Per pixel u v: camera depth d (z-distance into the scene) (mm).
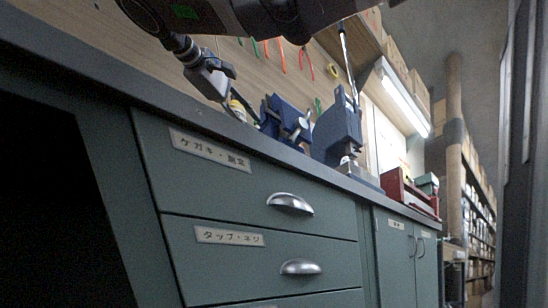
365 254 641
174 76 577
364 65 1087
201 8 382
